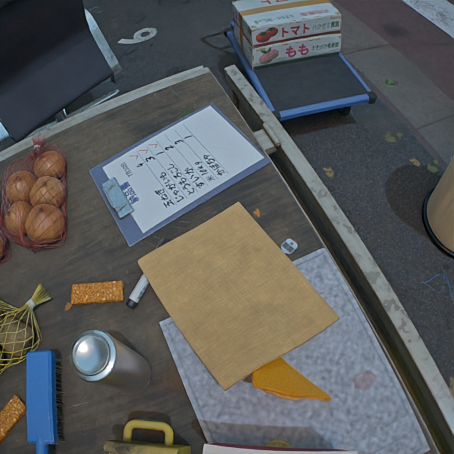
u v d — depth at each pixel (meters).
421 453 0.455
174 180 0.730
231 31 1.763
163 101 0.856
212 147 0.762
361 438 0.481
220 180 0.720
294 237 0.653
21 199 0.709
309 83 1.508
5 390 0.556
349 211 1.427
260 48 1.484
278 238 0.655
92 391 0.551
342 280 0.603
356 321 0.567
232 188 0.715
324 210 0.712
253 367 0.494
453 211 1.161
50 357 0.534
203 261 0.640
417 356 0.561
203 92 0.858
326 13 1.421
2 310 0.631
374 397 0.508
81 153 0.801
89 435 0.517
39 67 1.171
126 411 0.533
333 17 1.424
